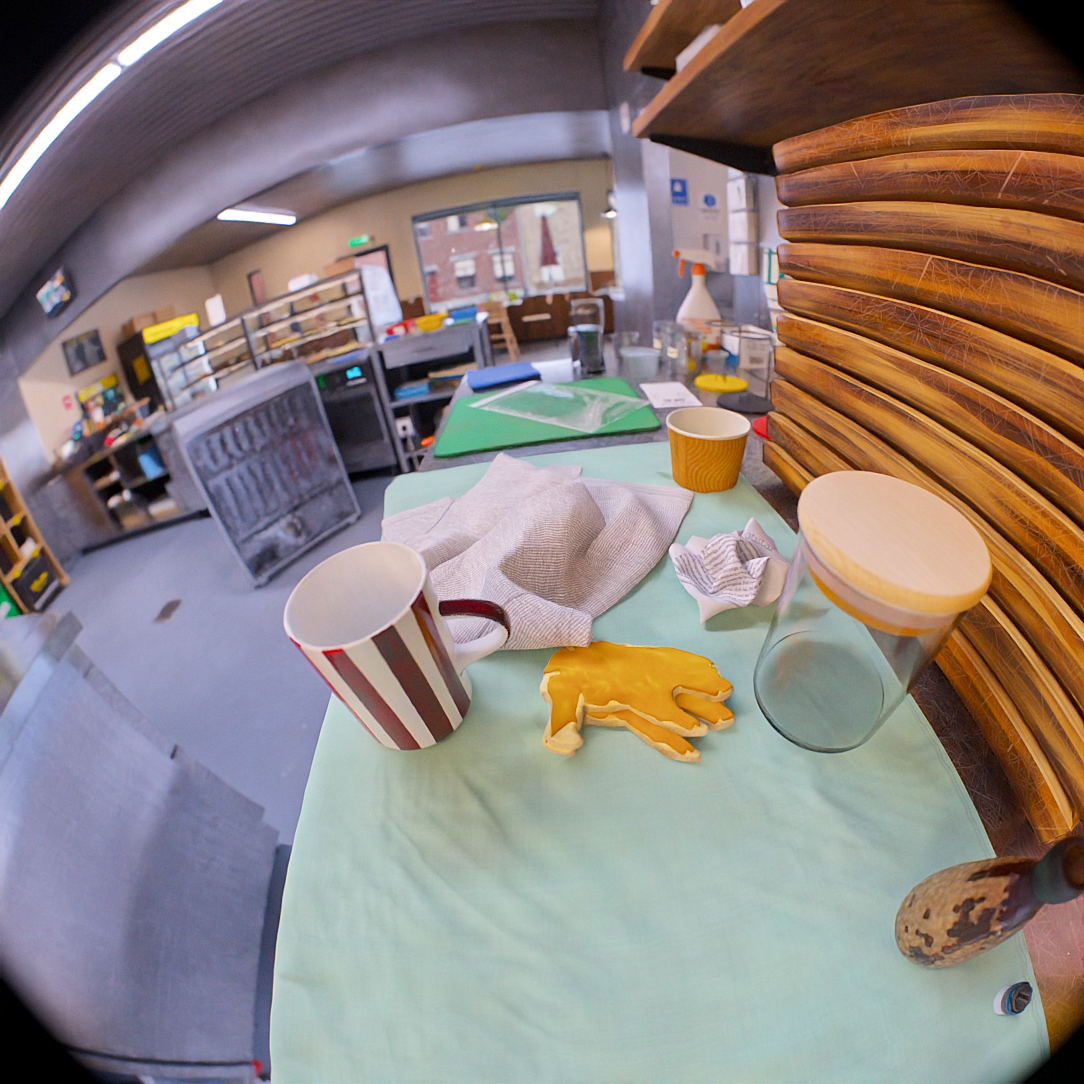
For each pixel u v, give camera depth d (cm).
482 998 11.2
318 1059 7.0
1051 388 9.6
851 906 12.0
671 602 30.5
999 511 14.6
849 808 16.2
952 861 11.5
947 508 14.9
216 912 46.5
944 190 10.9
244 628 160.9
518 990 11.6
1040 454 11.2
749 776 19.2
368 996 10.7
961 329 14.3
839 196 19.6
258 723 119.7
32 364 155.6
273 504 180.1
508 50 124.5
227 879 54.8
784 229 27.5
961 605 10.8
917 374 19.0
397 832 18.4
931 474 21.1
